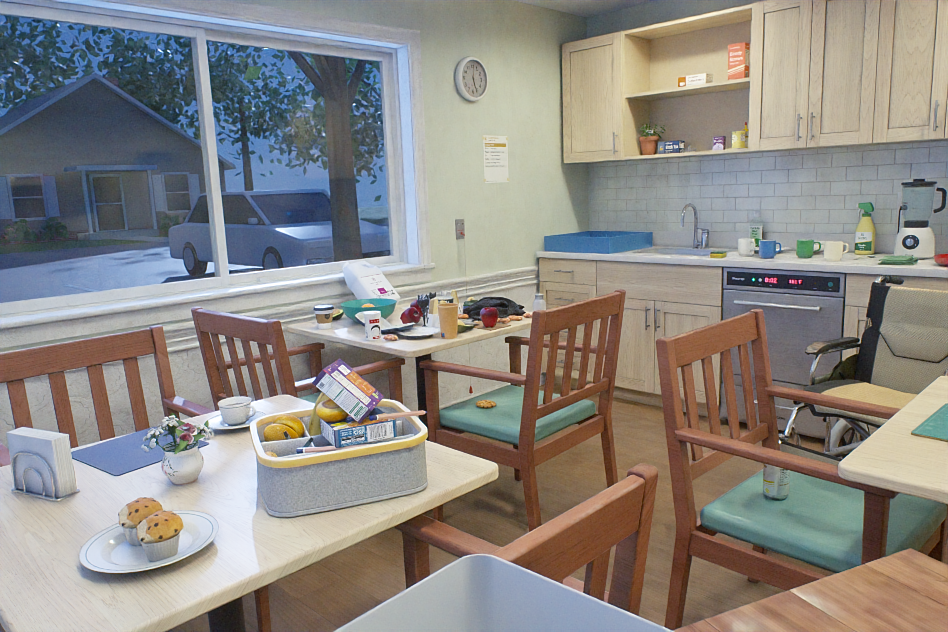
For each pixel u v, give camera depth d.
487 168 4.277
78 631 1.003
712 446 1.806
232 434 1.812
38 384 2.677
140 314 2.904
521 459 2.523
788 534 1.759
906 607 1.074
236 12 3.071
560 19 4.628
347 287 3.618
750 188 4.201
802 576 1.700
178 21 3.009
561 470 3.372
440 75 3.946
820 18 3.516
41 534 1.304
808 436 3.682
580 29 4.785
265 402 2.082
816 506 1.896
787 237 4.080
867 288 3.294
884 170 3.696
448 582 0.502
